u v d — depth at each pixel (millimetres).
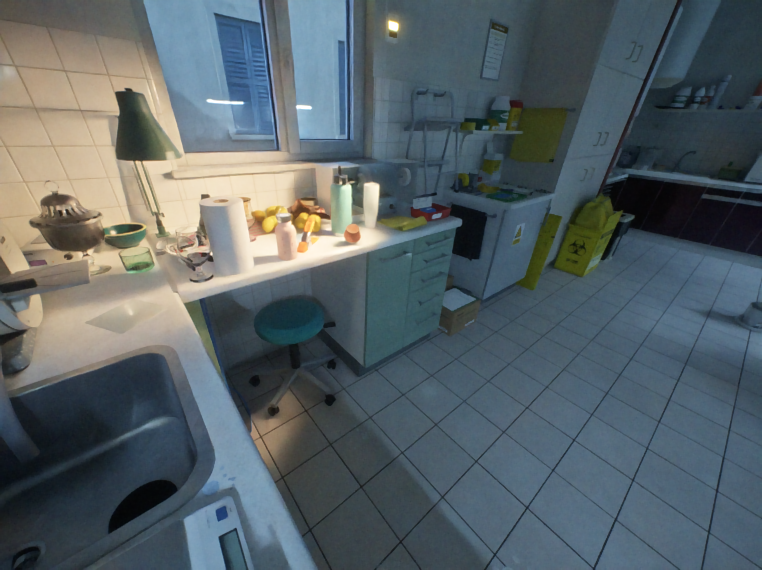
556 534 1186
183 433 723
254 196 1522
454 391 1778
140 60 1087
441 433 1537
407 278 1643
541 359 2051
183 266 1055
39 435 612
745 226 3530
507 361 2019
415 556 1106
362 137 1823
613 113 2682
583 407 1718
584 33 2142
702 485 1376
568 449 1495
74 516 579
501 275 2499
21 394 573
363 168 1595
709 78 3759
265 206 1578
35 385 590
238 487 447
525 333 2296
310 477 1327
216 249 970
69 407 627
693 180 3714
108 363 646
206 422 536
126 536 391
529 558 1117
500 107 2274
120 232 1202
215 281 973
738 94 3635
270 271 1066
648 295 2897
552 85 2367
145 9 1096
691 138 4000
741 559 1150
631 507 1282
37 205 1074
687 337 2340
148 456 679
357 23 1549
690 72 3856
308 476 1331
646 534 1201
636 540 1182
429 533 1168
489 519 1218
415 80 1855
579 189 2926
